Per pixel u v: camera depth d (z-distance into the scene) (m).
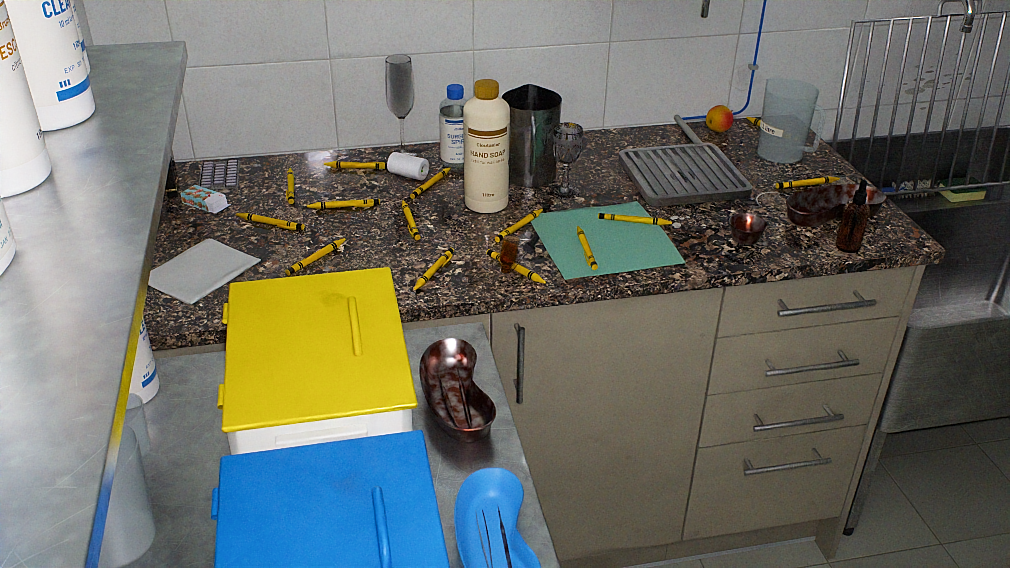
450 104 2.071
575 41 2.051
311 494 1.041
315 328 1.290
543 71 2.074
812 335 1.867
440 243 1.752
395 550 0.979
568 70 2.085
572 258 1.714
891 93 2.294
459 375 1.427
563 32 2.034
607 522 2.050
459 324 1.546
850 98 2.278
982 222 2.430
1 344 0.678
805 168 2.025
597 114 2.160
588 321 1.729
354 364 1.227
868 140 2.341
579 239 1.758
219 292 1.611
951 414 2.155
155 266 1.674
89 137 0.956
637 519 2.065
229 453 1.295
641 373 1.828
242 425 1.131
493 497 1.233
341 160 2.023
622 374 1.819
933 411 2.134
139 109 1.014
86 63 1.078
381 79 2.007
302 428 1.154
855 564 2.286
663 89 2.160
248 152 2.036
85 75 0.977
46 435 0.602
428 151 2.065
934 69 2.282
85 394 0.635
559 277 1.665
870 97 2.288
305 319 1.307
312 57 1.951
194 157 2.018
